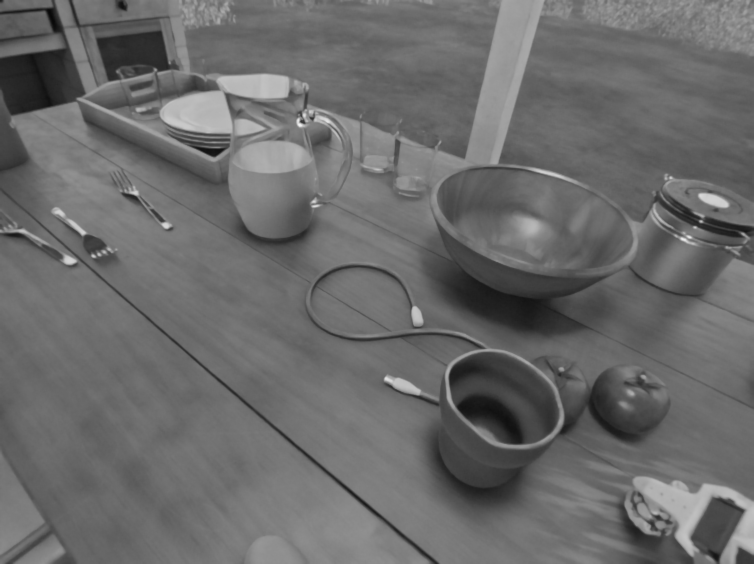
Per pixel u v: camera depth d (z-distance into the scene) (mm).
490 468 318
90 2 1758
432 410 404
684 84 4918
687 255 535
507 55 1295
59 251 539
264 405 395
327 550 306
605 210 546
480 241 602
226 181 717
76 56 1822
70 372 406
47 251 536
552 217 601
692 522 260
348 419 391
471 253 453
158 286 509
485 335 486
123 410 380
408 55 4864
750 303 568
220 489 334
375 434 381
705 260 529
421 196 729
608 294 560
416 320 482
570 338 492
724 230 497
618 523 335
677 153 3087
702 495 263
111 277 515
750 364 480
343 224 643
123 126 798
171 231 597
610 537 326
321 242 603
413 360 450
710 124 3742
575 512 339
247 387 409
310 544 309
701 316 539
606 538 325
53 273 512
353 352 452
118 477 334
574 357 469
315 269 555
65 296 484
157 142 752
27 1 1593
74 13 1745
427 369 442
